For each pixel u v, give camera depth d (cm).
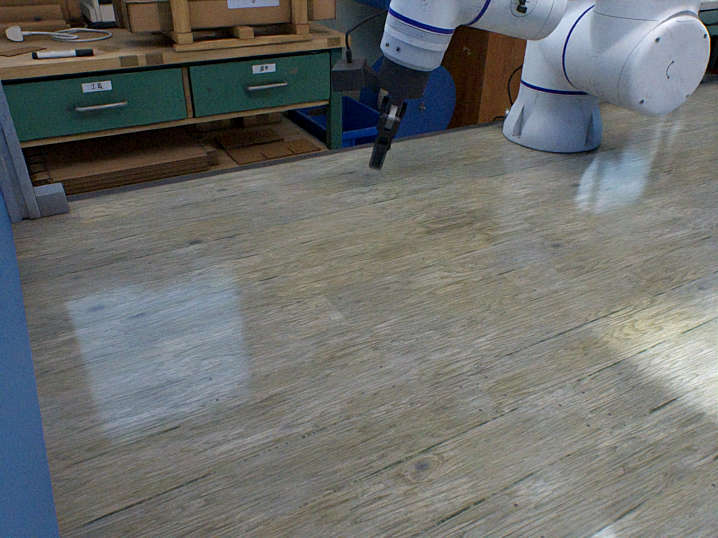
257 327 67.4
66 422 54.7
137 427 54.4
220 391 58.5
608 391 59.6
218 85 169.2
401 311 70.6
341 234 86.6
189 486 49.0
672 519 47.3
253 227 87.9
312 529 45.9
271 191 98.9
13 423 38.7
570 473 50.9
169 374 60.5
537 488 49.5
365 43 263.4
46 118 151.3
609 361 63.5
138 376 60.2
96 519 46.3
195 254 81.0
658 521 47.1
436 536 45.6
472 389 59.5
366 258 80.9
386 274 77.5
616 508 48.0
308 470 50.6
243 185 100.8
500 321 69.3
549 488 49.5
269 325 67.8
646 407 57.8
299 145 200.7
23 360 53.9
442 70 254.5
